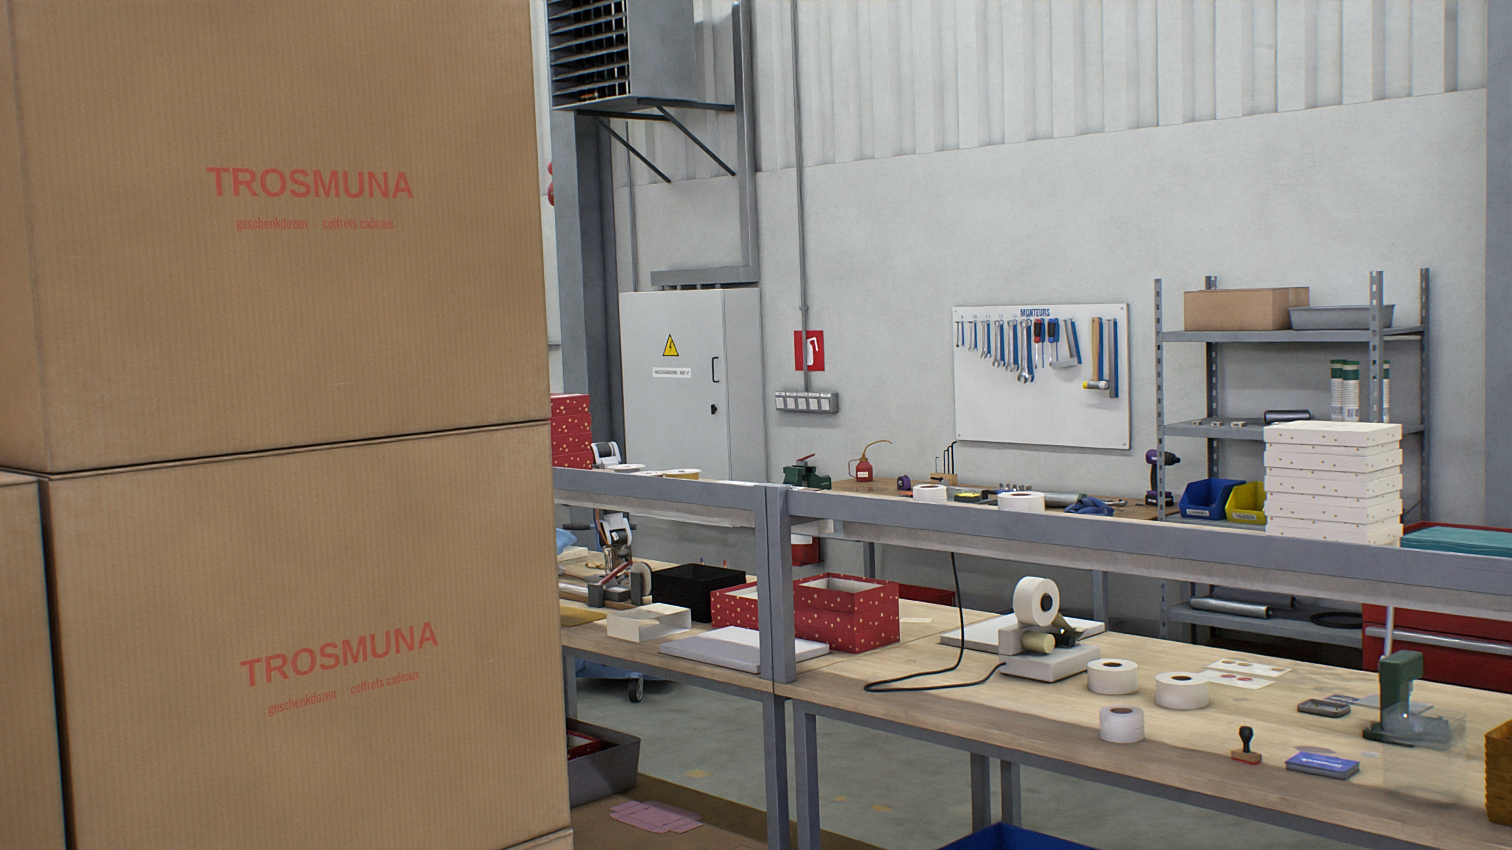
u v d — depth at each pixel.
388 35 1.722
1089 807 5.331
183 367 1.574
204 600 1.599
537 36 9.038
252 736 1.641
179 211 1.565
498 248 1.834
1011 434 6.785
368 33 1.705
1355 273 5.644
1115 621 6.331
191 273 1.576
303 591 1.676
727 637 4.049
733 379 7.744
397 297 1.741
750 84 7.753
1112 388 6.358
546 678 1.908
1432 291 5.455
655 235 8.394
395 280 1.739
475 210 1.810
